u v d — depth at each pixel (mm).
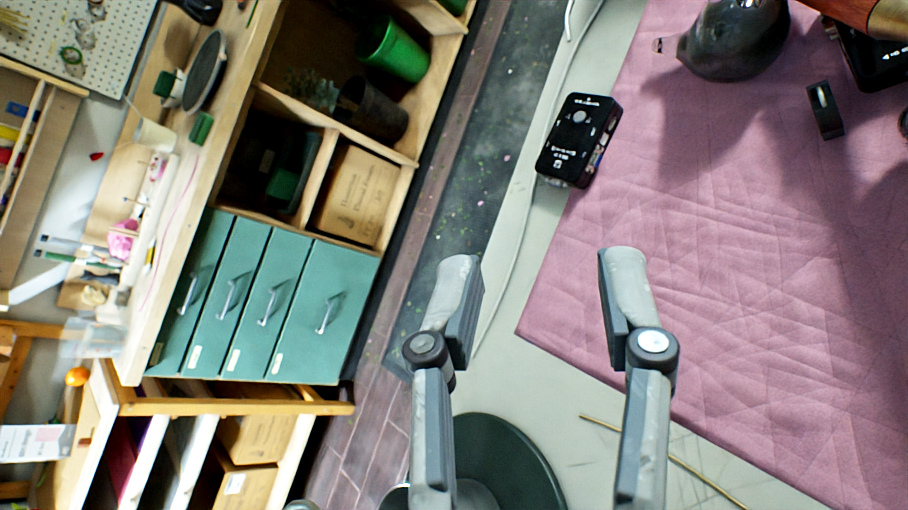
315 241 1757
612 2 558
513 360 525
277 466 1973
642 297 123
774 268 380
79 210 1775
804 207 377
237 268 1582
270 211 1936
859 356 333
